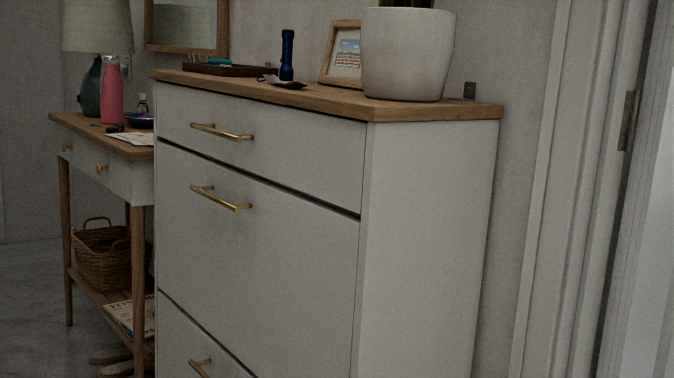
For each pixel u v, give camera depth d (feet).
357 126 2.887
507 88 3.269
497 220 3.395
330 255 3.152
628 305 3.204
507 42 3.245
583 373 3.356
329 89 3.703
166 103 4.759
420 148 2.977
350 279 3.031
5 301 8.553
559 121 2.992
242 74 4.498
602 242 3.185
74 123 6.635
